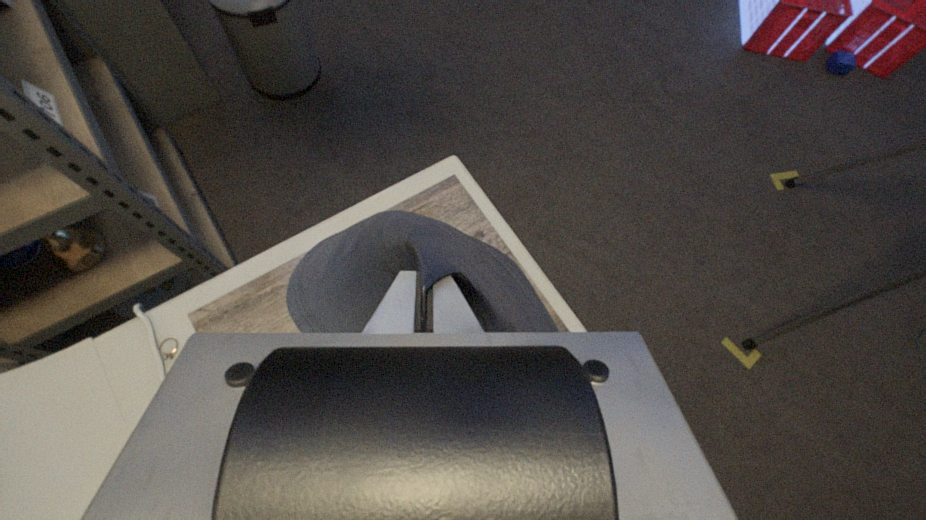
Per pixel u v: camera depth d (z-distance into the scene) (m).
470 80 1.681
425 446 0.067
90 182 0.680
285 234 1.411
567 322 0.591
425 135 1.580
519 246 0.625
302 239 0.605
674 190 1.575
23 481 0.463
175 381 0.099
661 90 1.733
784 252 1.520
